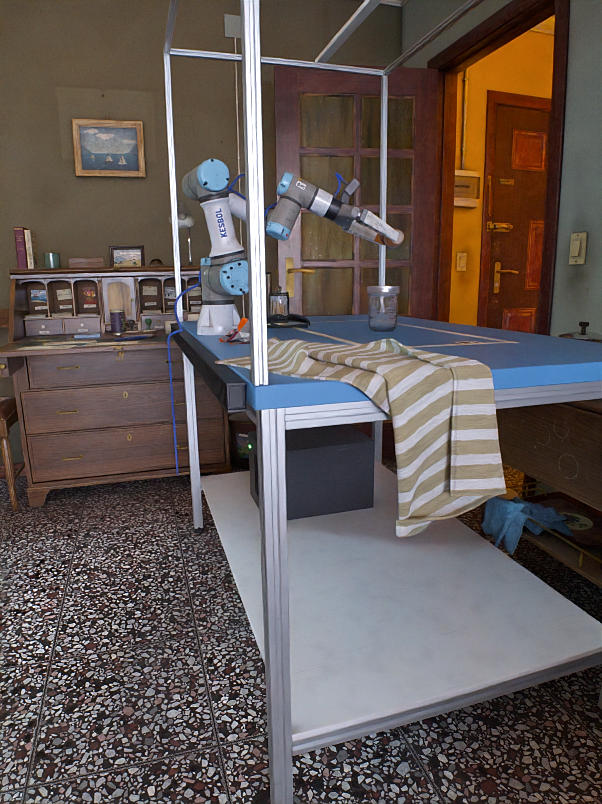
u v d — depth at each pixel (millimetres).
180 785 1028
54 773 1049
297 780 1039
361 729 933
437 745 1114
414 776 1041
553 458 1415
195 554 1955
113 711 1219
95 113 2523
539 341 1190
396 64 1865
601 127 1701
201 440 2556
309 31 2724
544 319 2030
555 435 1402
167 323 2447
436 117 2593
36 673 1339
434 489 836
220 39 2610
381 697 965
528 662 1043
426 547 1521
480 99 3084
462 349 1065
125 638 1484
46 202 2547
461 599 1265
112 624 1546
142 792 1011
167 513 2309
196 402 2508
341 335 1364
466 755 1086
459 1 2346
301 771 1060
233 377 805
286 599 819
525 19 2020
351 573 1392
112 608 1625
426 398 784
